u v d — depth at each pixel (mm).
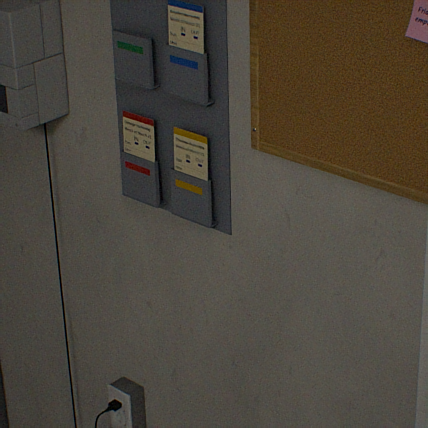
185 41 2114
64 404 2881
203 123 2187
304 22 1930
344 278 2085
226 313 2341
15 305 2877
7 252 2817
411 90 1831
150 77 2203
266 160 2116
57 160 2549
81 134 2459
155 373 2576
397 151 1891
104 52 2317
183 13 2095
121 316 2589
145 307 2517
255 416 2391
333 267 2095
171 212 2340
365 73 1881
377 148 1917
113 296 2583
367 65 1872
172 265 2404
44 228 2674
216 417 2482
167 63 2156
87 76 2379
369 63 1868
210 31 2092
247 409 2401
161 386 2578
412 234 1944
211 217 2234
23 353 2930
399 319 2030
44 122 2411
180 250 2370
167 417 2603
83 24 2331
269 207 2152
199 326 2414
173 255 2391
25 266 2784
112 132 2387
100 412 2783
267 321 2265
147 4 2178
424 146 1851
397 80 1842
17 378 2993
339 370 2176
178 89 2160
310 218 2091
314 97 1971
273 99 2037
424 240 1931
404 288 1998
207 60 2122
